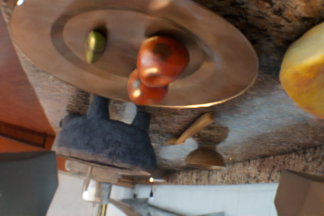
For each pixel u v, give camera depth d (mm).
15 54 2711
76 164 1840
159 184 1934
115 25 271
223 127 587
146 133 529
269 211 787
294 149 706
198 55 304
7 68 3143
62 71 372
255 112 471
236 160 978
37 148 7538
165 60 257
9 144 7301
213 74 328
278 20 236
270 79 347
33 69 434
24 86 3722
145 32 276
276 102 416
